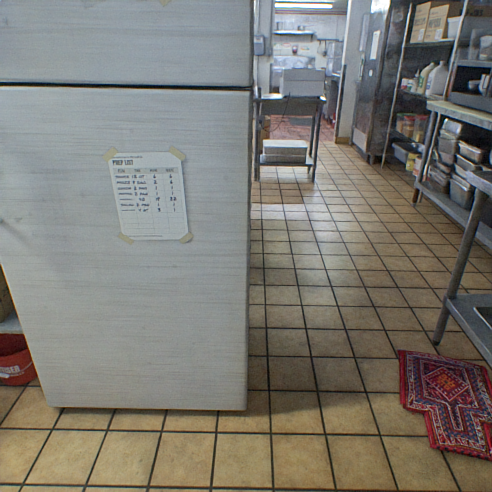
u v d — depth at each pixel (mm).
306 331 1911
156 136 961
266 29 5194
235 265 1134
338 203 3542
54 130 956
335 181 4147
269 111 3806
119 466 1273
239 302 1196
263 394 1551
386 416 1468
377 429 1419
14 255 1124
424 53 4181
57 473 1248
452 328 1949
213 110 931
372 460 1308
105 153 980
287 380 1620
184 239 1093
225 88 968
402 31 4085
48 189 1029
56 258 1128
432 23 3456
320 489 1221
